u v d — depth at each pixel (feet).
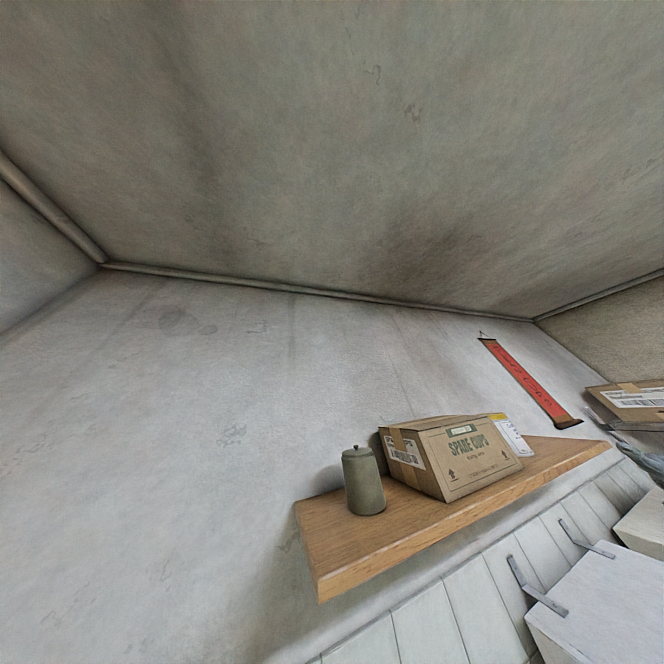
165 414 1.371
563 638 1.007
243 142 1.386
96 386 1.362
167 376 1.553
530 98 1.343
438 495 1.042
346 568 0.676
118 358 1.535
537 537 1.538
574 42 1.142
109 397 1.340
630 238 2.859
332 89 1.204
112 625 0.803
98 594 0.840
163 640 0.814
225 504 1.150
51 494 0.985
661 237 2.920
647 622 1.030
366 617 1.017
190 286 2.362
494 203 2.068
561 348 4.942
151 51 1.014
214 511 1.116
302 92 1.201
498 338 4.148
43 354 1.399
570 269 3.467
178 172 1.505
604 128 1.555
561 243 2.788
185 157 1.427
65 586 0.830
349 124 1.362
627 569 1.322
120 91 1.120
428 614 1.077
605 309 4.484
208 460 1.267
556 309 5.228
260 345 2.058
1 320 1.408
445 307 4.254
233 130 1.323
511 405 2.659
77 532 0.931
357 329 2.800
